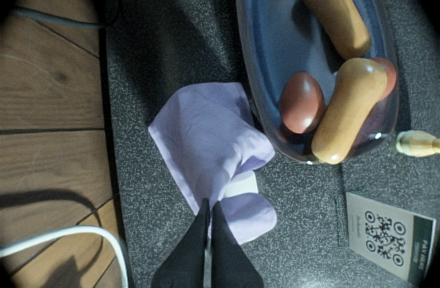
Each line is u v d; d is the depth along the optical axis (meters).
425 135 0.281
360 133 0.306
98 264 0.270
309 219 0.335
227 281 0.073
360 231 0.309
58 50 0.221
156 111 0.316
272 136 0.287
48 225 0.190
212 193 0.135
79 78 0.264
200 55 0.311
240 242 0.258
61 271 0.197
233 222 0.152
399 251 0.243
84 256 0.242
